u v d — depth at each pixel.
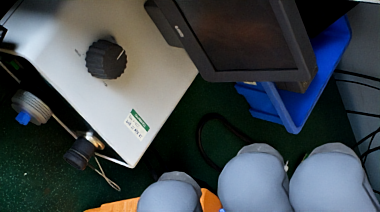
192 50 0.535
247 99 0.821
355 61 1.041
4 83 0.516
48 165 0.584
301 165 0.078
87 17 0.467
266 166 0.085
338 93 1.064
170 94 0.576
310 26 0.806
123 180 0.678
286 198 0.086
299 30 0.483
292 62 0.509
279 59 0.511
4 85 0.517
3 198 0.552
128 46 0.512
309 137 1.023
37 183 0.579
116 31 0.496
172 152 0.734
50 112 0.492
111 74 0.480
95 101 0.501
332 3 0.782
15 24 0.463
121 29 0.500
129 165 0.566
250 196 0.084
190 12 0.490
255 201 0.084
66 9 0.451
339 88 1.149
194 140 0.763
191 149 0.763
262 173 0.085
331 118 1.071
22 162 0.557
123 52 0.484
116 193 0.675
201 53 0.535
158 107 0.567
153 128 0.571
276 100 0.756
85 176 0.628
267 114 0.821
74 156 0.539
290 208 0.087
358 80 1.089
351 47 1.011
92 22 0.473
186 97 0.724
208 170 0.808
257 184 0.084
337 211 0.074
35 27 0.447
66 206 0.619
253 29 0.486
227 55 0.529
